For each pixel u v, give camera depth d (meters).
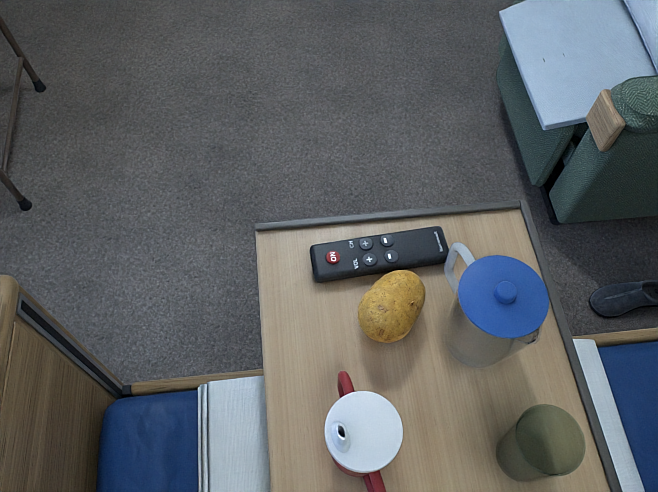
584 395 0.715
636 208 1.744
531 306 0.631
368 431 0.598
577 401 0.719
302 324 0.761
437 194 1.989
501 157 2.071
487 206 0.847
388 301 0.700
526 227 0.838
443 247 0.798
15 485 0.638
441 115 2.161
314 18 2.402
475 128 2.134
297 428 0.697
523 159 1.896
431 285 0.792
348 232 0.830
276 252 0.812
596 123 1.460
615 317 1.782
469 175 2.030
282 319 0.764
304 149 2.072
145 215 1.926
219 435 0.845
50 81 2.205
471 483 0.671
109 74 2.228
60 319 1.744
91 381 0.907
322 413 0.706
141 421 0.865
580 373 0.728
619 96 1.388
